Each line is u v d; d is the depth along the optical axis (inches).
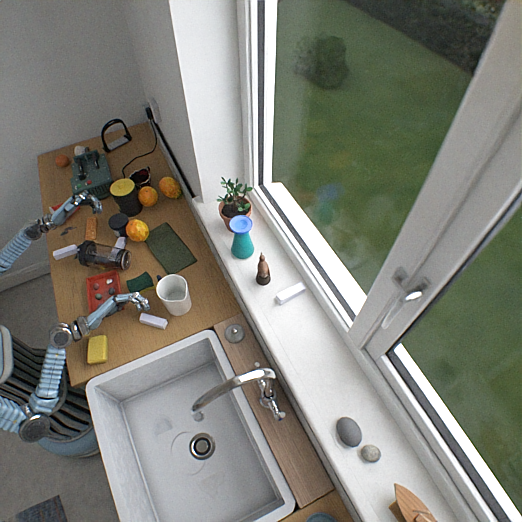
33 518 58.35
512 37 11.60
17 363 43.20
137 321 45.85
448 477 28.50
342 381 35.97
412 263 22.74
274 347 38.08
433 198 18.86
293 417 38.89
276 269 43.97
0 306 84.89
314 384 35.78
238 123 42.31
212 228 47.65
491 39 12.80
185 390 49.44
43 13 49.23
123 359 42.79
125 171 62.91
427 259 22.22
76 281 49.21
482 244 18.47
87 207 57.65
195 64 34.09
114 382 42.44
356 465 31.26
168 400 48.54
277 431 37.99
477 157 15.30
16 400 45.26
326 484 34.84
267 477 43.04
